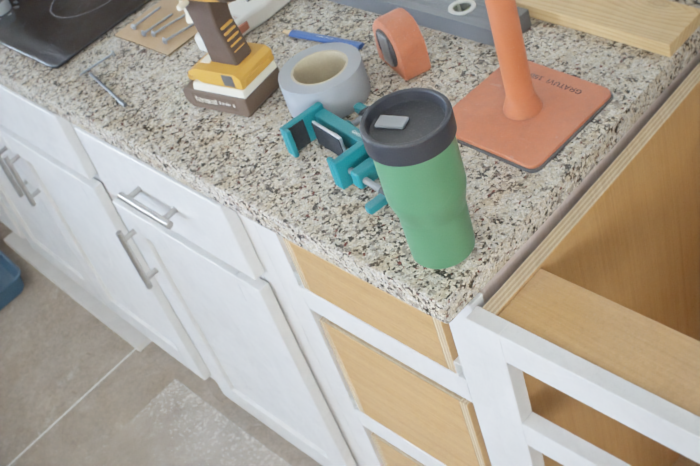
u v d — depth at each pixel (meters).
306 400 1.593
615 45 1.209
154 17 1.582
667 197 1.210
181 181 1.293
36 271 2.757
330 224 1.111
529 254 1.076
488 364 1.050
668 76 1.168
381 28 1.244
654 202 1.187
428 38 1.326
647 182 1.154
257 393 1.827
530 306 1.005
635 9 1.221
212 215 1.332
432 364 1.187
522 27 1.272
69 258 2.287
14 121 1.804
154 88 1.427
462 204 0.975
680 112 1.159
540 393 1.141
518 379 1.050
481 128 1.147
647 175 1.148
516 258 1.060
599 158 1.110
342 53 1.265
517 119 1.140
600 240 1.116
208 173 1.241
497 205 1.062
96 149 1.525
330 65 1.295
